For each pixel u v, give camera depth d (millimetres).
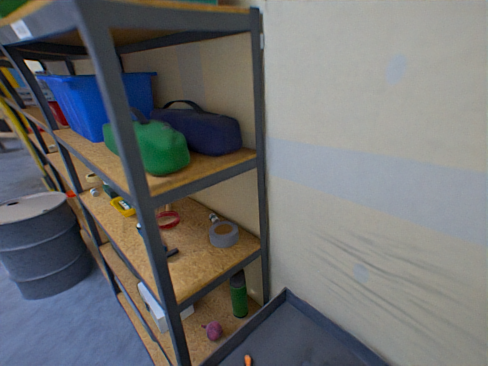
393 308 759
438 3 496
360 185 703
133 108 822
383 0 541
